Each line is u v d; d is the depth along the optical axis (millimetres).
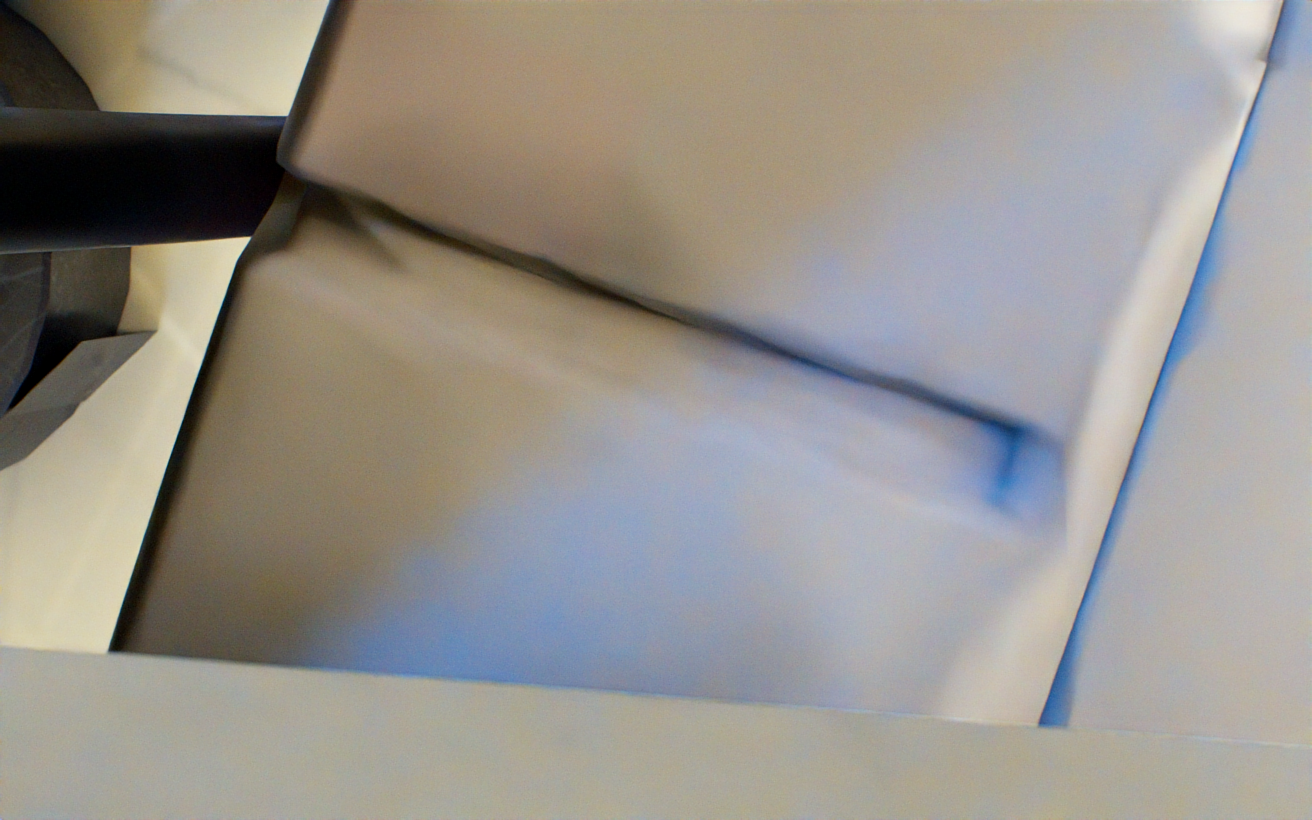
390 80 81
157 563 84
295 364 82
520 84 81
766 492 81
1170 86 79
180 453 84
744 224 80
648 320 82
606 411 81
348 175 82
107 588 329
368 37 81
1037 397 80
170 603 84
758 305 81
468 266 82
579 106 80
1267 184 80
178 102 323
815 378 82
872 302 80
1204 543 81
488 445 82
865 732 50
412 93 81
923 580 81
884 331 80
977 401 81
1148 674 82
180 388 325
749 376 82
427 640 83
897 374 81
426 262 82
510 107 81
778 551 82
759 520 81
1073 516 81
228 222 143
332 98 81
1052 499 81
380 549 83
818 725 51
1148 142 79
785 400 82
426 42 81
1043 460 81
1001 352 80
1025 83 79
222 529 83
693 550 82
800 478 81
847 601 82
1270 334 80
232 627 84
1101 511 81
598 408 81
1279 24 79
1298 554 81
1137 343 80
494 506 82
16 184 120
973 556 81
